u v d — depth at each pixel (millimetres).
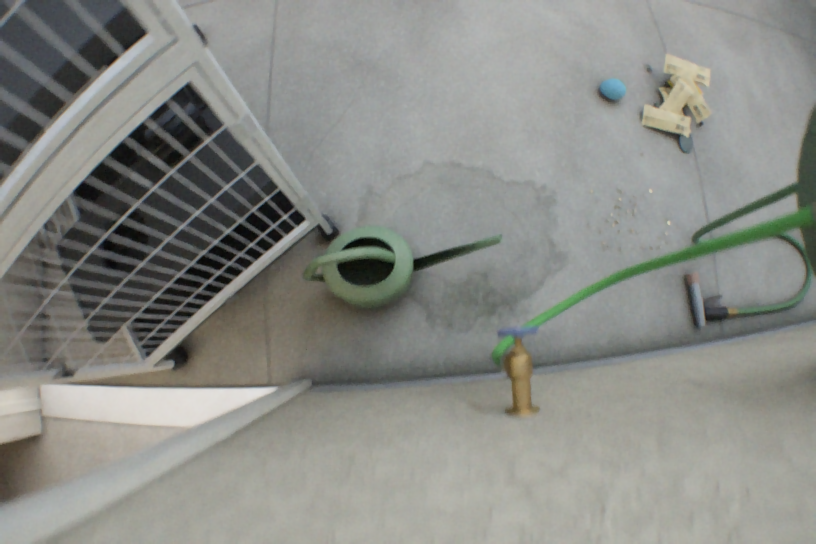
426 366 950
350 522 231
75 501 196
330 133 1017
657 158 1019
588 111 1032
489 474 298
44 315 954
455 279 975
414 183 1002
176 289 837
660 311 968
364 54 1046
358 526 225
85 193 852
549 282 975
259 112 1024
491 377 838
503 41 1056
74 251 663
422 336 958
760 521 142
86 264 660
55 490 212
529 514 220
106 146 281
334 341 956
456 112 1026
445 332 960
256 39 1054
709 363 626
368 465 344
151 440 919
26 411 861
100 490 224
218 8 1071
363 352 953
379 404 650
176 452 338
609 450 308
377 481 303
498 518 221
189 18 1068
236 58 1046
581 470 276
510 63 1047
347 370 948
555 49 1056
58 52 225
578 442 345
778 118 1052
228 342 953
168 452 329
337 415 576
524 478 280
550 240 988
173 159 672
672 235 993
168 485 281
